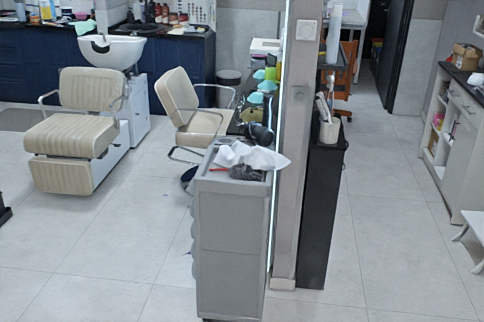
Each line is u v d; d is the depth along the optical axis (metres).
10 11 5.037
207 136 3.118
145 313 2.320
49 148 3.091
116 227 2.978
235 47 4.956
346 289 2.532
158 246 2.815
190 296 2.440
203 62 4.438
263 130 2.130
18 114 4.658
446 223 3.162
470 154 2.909
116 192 3.372
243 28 4.850
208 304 2.159
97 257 2.700
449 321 2.346
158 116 4.777
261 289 2.070
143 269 2.620
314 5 1.811
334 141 2.122
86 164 3.077
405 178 3.738
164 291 2.466
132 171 3.673
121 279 2.538
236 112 2.537
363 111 5.150
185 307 2.367
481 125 2.792
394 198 3.442
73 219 3.041
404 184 3.645
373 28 7.175
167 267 2.643
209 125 3.250
